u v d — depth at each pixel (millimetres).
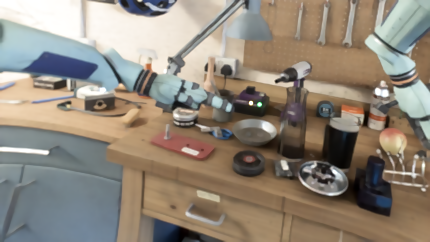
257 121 947
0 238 1026
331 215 620
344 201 649
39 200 1045
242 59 1252
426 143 601
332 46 1112
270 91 1210
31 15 1533
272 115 1070
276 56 1180
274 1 1149
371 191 628
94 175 985
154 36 1356
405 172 766
